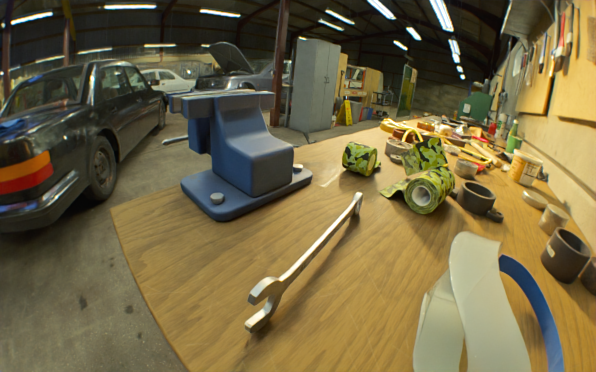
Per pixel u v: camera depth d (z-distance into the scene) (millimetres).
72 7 3656
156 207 263
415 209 330
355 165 415
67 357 442
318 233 265
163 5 6873
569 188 427
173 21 8199
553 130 624
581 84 355
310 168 439
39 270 732
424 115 10176
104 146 1581
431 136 773
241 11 10141
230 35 11122
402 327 159
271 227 265
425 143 371
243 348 132
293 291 187
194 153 2911
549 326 122
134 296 930
